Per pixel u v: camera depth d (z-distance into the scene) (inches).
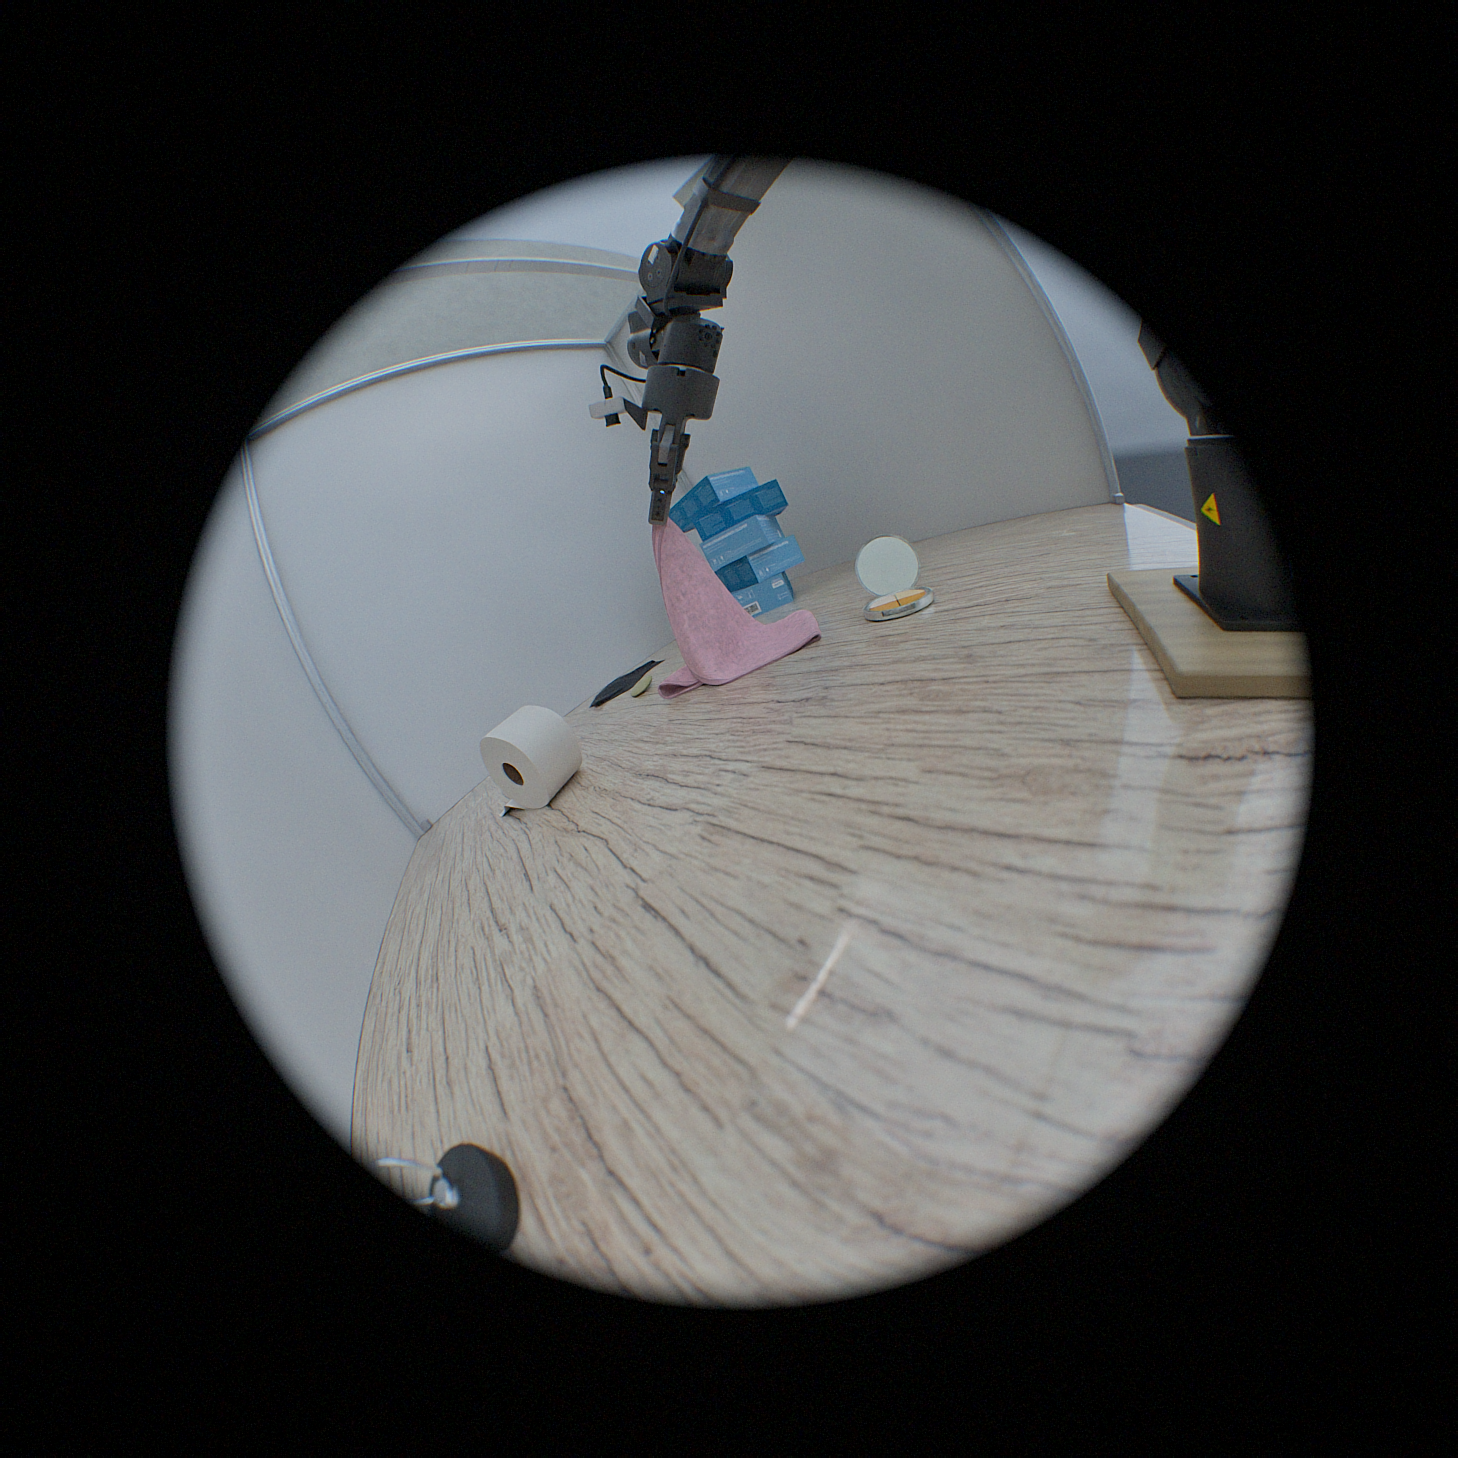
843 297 14.75
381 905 9.80
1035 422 14.26
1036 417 13.95
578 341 24.21
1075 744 3.81
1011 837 3.42
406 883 12.48
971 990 2.35
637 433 32.14
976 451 18.67
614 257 26.27
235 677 5.33
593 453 28.96
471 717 23.65
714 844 6.04
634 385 30.13
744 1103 2.28
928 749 5.49
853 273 12.66
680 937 4.54
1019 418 14.84
